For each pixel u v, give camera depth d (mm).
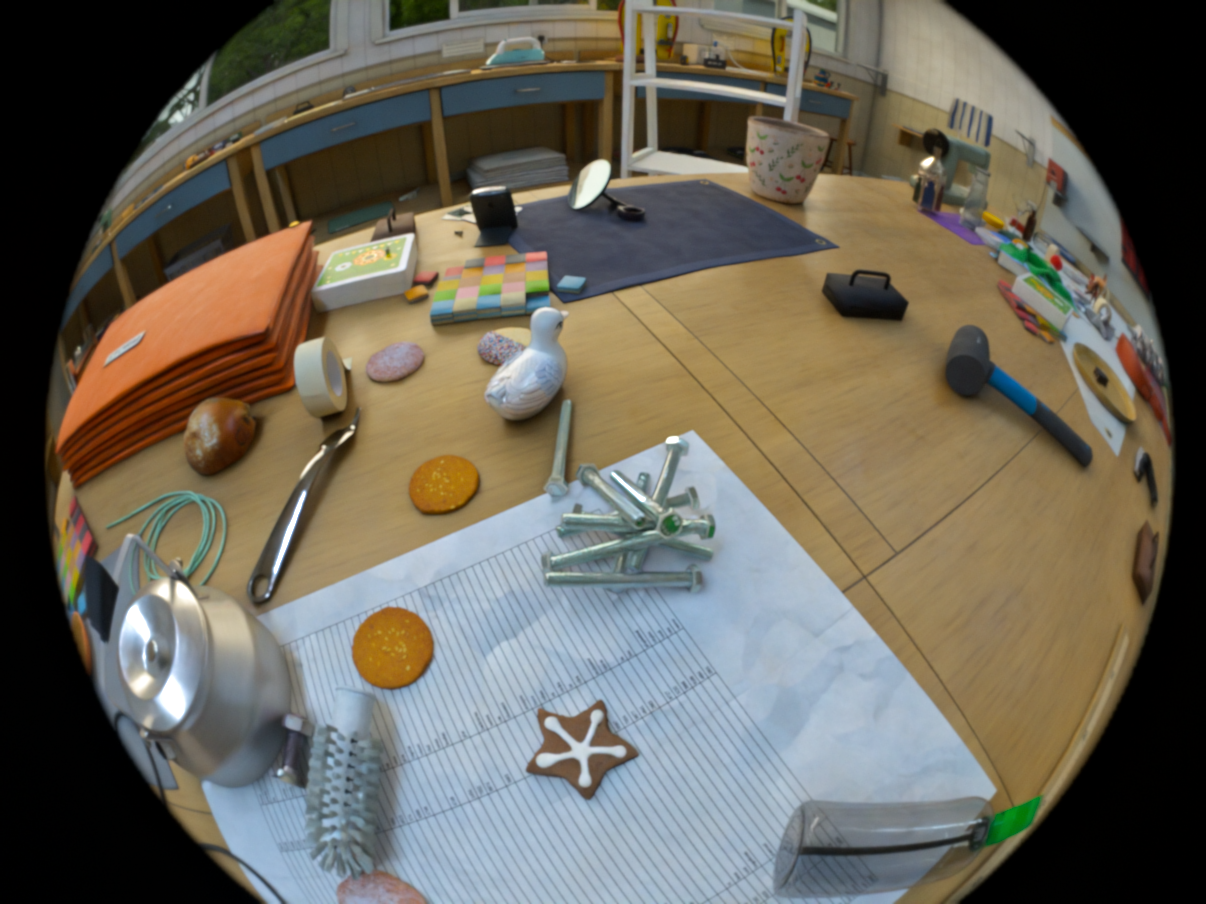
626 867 229
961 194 1360
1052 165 1647
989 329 688
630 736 293
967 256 947
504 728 293
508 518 412
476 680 316
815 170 932
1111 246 1526
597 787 266
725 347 587
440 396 518
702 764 278
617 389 528
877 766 264
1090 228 1696
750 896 209
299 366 434
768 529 407
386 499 422
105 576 160
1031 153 1912
